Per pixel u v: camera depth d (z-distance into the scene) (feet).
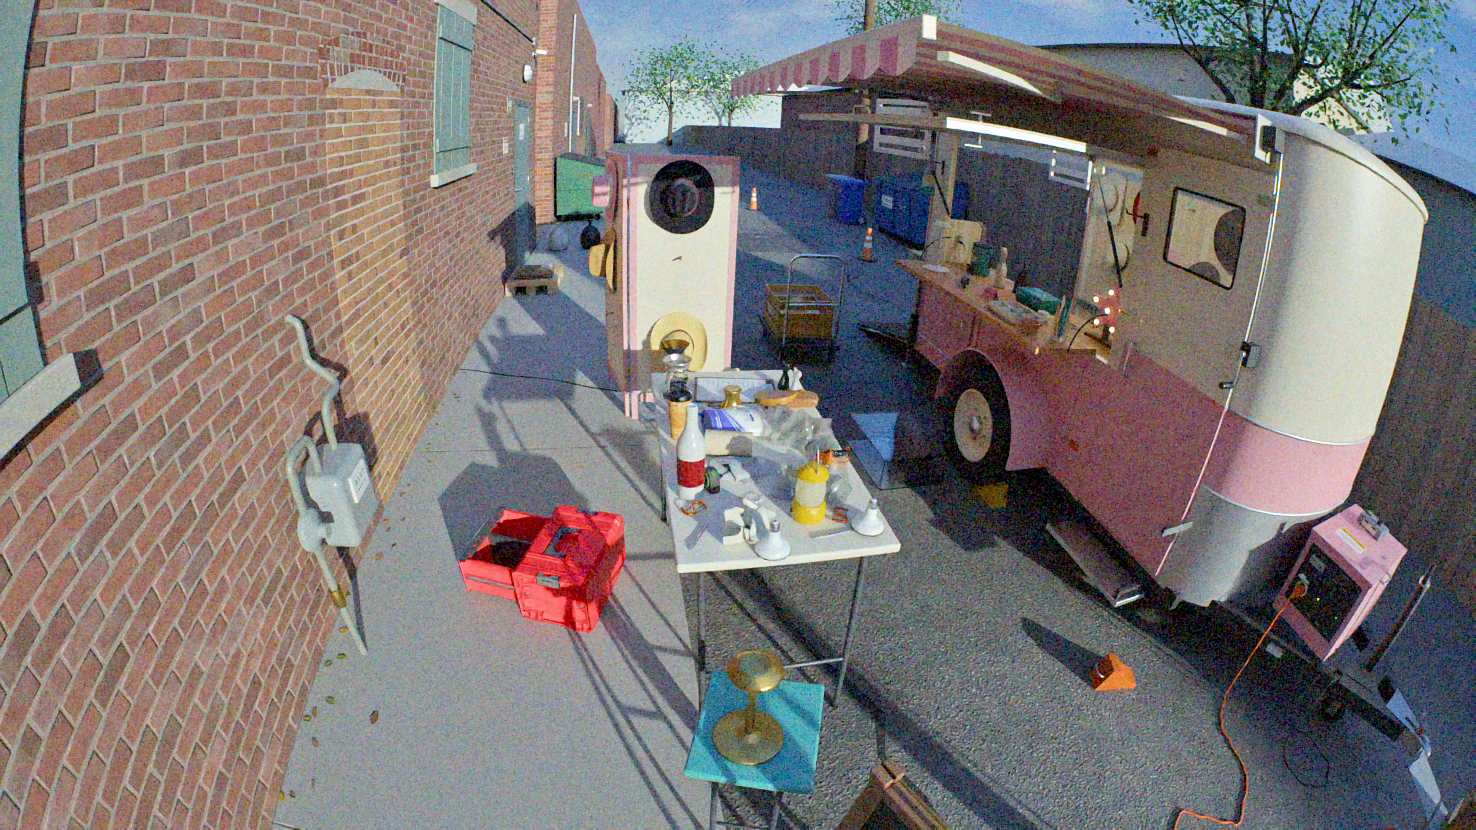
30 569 1.446
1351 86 9.952
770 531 4.952
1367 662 4.094
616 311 12.018
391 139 8.629
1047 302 9.718
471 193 14.729
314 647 5.715
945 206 11.927
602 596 7.375
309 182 5.970
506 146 18.766
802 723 4.432
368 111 7.456
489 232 17.250
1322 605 4.602
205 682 3.340
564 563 7.043
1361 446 4.889
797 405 7.501
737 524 5.172
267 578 4.938
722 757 4.099
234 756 3.393
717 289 11.183
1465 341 5.512
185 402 3.710
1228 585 5.779
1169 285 6.229
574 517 7.899
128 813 1.596
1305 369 4.531
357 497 5.901
